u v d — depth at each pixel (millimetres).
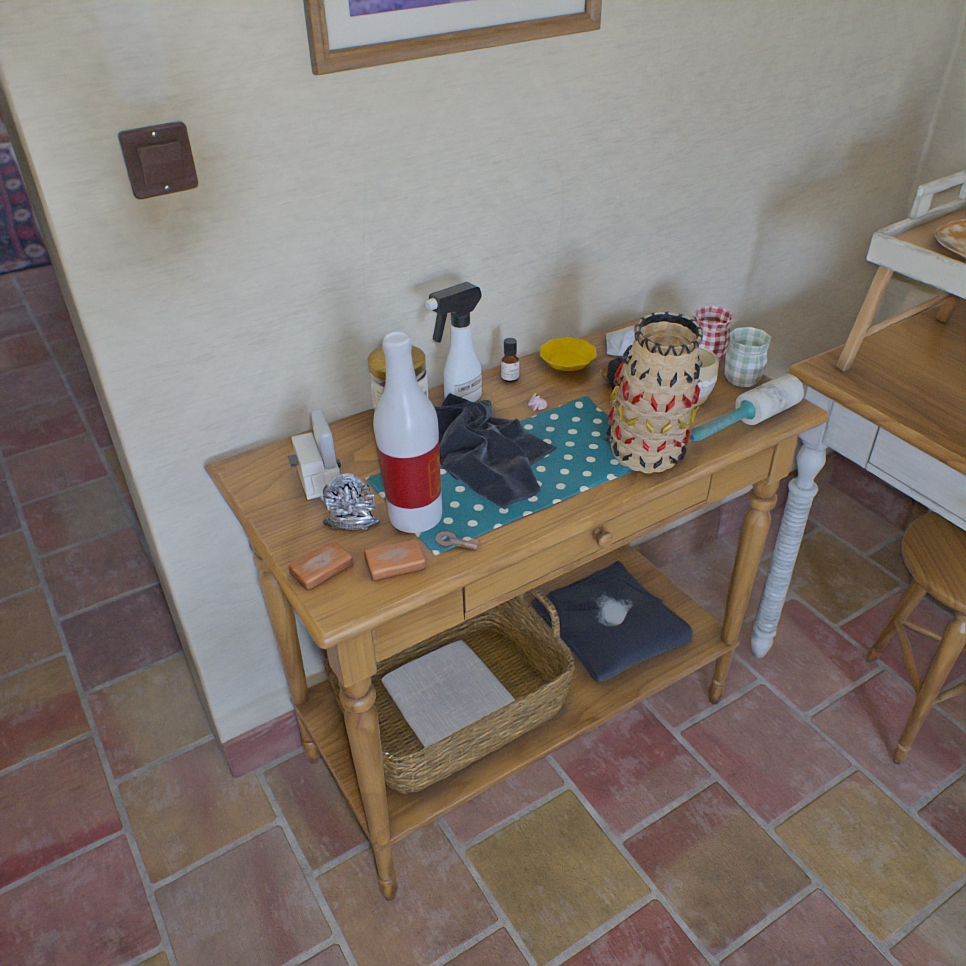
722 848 1644
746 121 1597
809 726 1854
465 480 1268
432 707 1623
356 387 1438
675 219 1631
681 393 1201
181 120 1082
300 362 1356
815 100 1666
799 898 1571
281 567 1154
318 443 1250
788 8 1511
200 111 1088
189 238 1164
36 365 3065
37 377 3002
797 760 1790
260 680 1679
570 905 1565
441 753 1464
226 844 1665
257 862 1636
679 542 2221
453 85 1252
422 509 1172
